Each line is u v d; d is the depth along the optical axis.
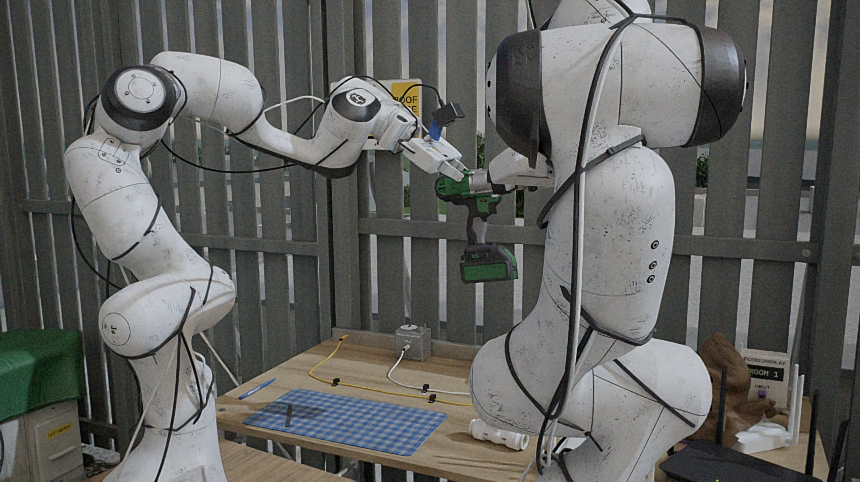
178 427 1.049
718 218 1.711
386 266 2.130
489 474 1.221
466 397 1.570
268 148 1.279
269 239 2.235
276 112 2.167
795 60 1.589
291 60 2.113
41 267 2.807
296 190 2.182
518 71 0.555
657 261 0.557
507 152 1.106
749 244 1.664
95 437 2.836
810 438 1.150
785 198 1.642
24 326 2.817
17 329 2.570
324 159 1.315
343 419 1.452
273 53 2.136
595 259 0.551
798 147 1.614
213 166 2.307
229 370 2.404
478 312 3.434
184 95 1.129
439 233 2.004
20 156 2.738
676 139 0.570
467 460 1.273
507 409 0.698
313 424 1.428
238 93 1.166
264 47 2.147
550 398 0.668
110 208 1.019
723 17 1.636
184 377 1.041
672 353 0.698
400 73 2.011
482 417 0.724
